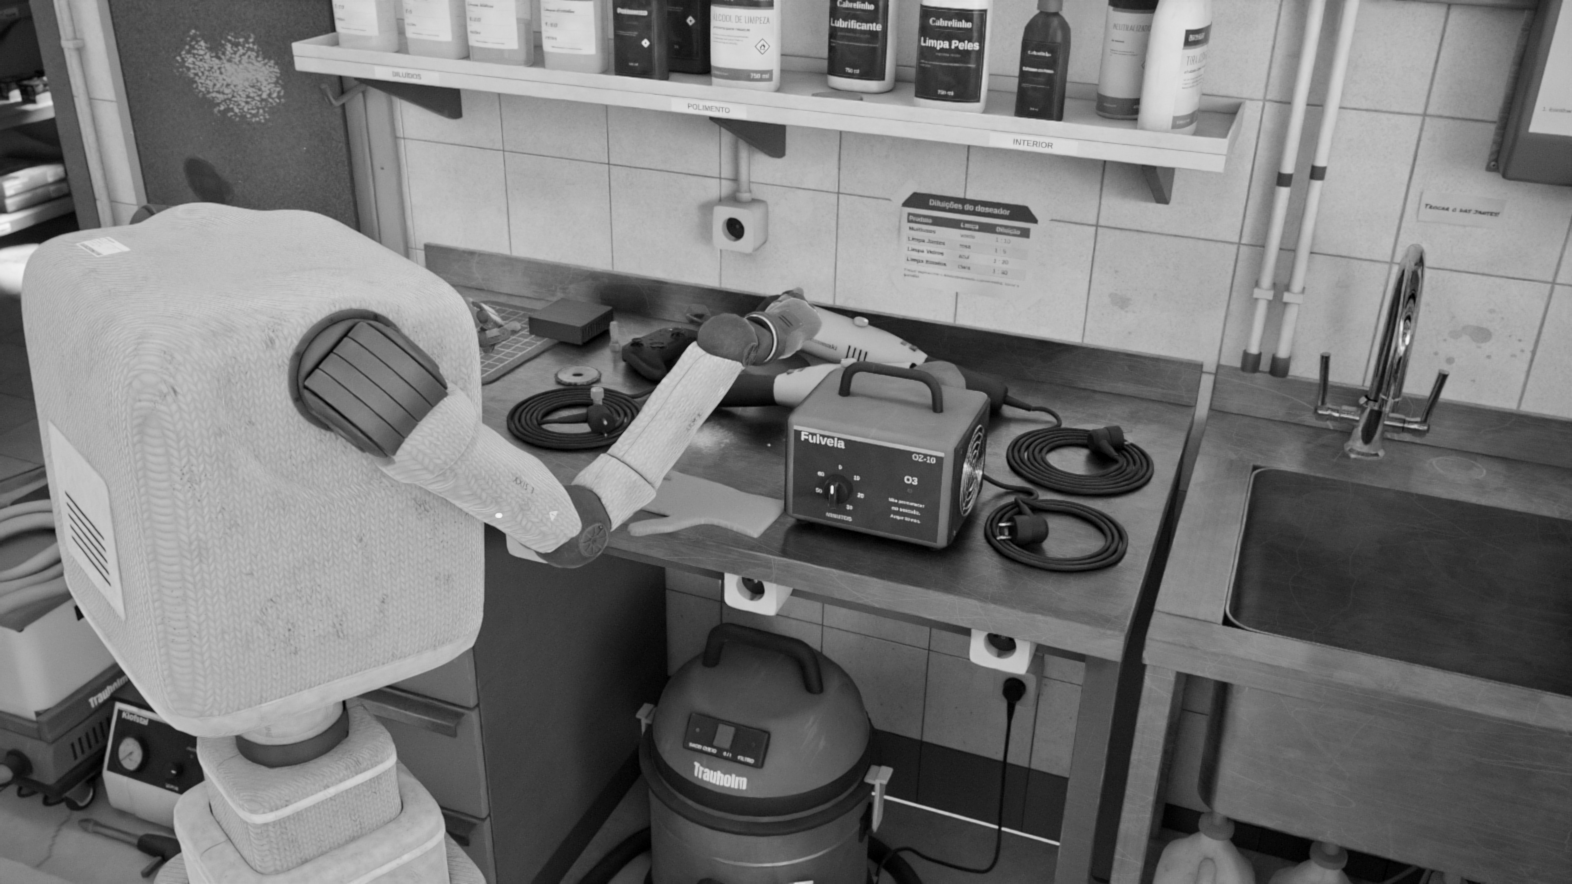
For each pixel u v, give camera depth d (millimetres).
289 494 1307
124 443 1242
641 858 2446
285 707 1390
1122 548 1656
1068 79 1931
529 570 2053
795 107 1797
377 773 1642
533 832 2226
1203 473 1853
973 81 1753
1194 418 2070
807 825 1934
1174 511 2095
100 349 1248
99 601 1442
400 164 2410
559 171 2297
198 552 1270
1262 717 1559
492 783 2066
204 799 1713
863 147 2084
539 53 2104
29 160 5590
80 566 1473
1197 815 2364
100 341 1250
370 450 1252
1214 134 1716
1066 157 1977
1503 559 1807
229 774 1589
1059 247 2036
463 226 2416
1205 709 2271
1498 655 1859
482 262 2413
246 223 1496
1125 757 2282
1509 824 1504
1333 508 1864
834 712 1976
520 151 2309
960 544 1672
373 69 2013
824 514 1677
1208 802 1648
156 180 2561
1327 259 1903
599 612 2309
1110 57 1753
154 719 2437
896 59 2009
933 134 1744
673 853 2032
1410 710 1420
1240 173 1898
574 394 2031
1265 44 1819
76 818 2511
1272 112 1850
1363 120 1813
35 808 2533
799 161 2132
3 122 5184
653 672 2578
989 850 2481
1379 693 1425
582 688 2300
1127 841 1647
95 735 2478
